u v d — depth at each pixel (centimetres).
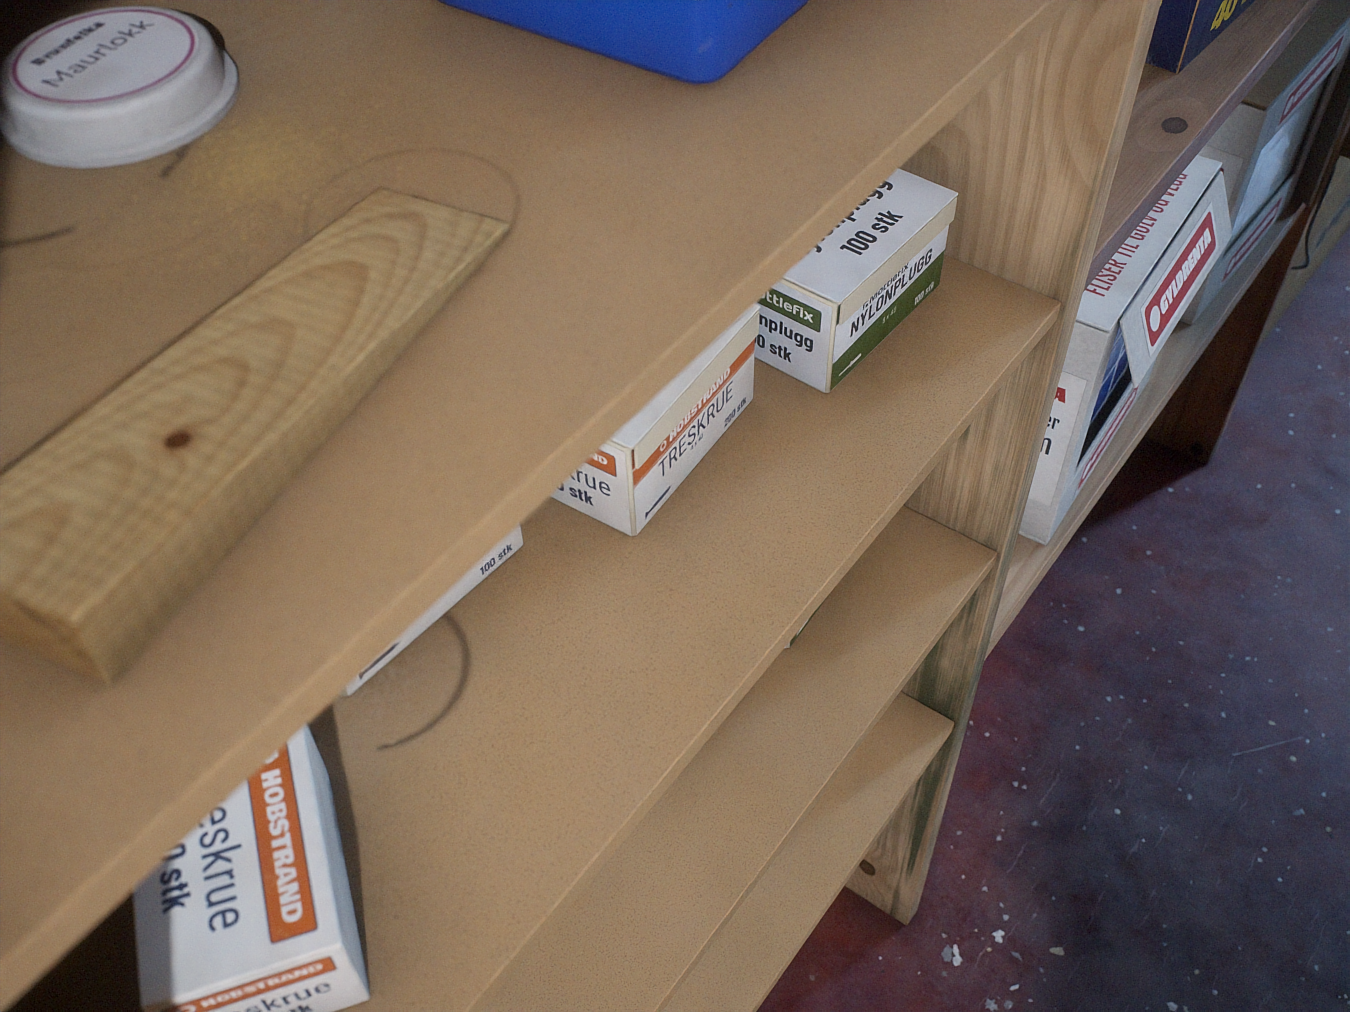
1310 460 157.8
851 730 72.4
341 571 29.5
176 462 29.4
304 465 31.7
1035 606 144.6
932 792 103.2
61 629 26.4
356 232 36.8
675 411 53.7
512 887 45.9
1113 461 103.1
